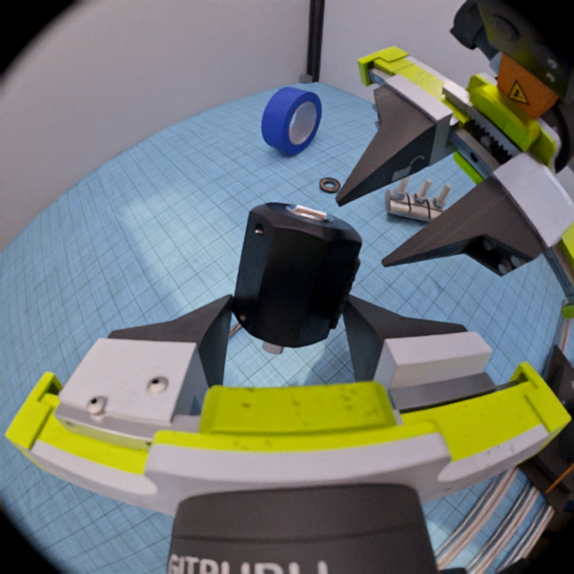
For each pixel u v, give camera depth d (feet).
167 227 1.120
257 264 0.339
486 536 0.504
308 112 1.276
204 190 1.234
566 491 0.440
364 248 1.081
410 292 0.991
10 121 0.644
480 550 0.470
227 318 0.390
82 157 1.259
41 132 0.883
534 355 0.855
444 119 0.285
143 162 1.388
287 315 0.351
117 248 1.066
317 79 2.041
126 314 0.917
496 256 0.322
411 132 0.305
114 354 0.215
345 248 0.326
